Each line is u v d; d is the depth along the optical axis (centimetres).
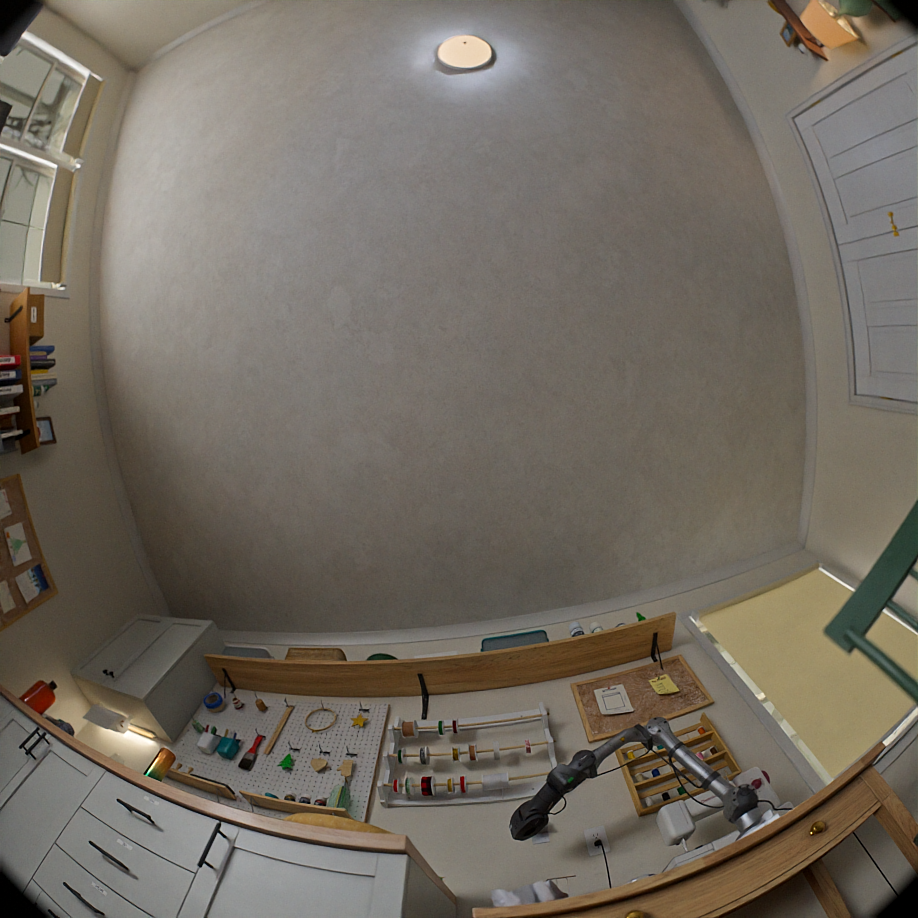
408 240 171.1
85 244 151.2
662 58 138.7
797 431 188.2
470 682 160.0
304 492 195.9
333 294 176.2
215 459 192.6
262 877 35.3
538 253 172.2
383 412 187.7
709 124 149.7
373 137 158.3
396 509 197.3
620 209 166.2
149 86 133.8
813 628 127.0
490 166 162.7
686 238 168.0
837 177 102.3
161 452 191.9
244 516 199.0
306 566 204.5
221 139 153.6
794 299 171.7
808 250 150.9
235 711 145.1
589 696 142.7
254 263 171.9
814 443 184.8
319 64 144.1
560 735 126.0
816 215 132.3
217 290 174.2
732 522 199.6
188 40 124.8
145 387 184.1
